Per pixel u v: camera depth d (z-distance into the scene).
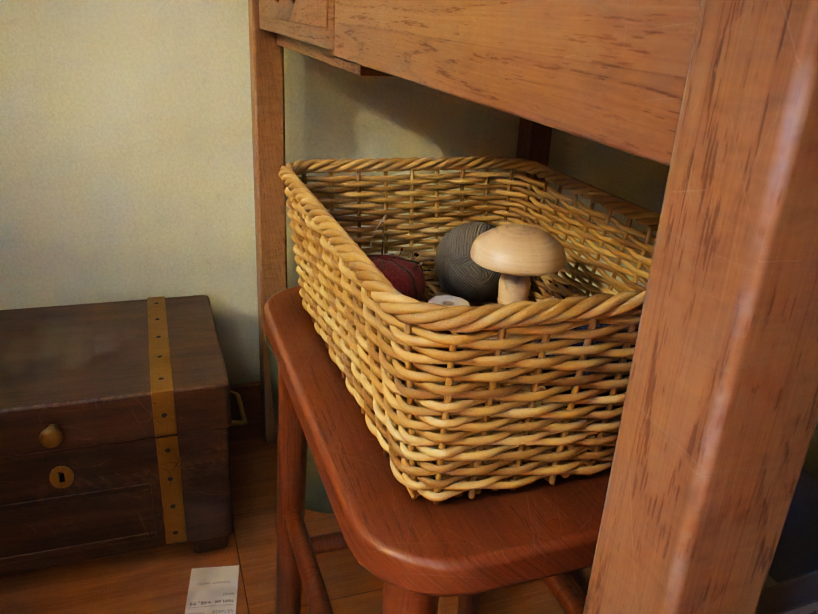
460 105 1.142
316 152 1.094
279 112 0.978
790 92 0.162
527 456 0.361
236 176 1.068
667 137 0.214
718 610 0.228
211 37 0.984
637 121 0.226
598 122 0.246
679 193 0.199
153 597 0.863
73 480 0.824
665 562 0.218
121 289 1.075
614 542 0.244
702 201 0.191
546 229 0.592
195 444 0.859
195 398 0.831
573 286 0.560
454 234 0.577
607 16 0.236
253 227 1.106
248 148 1.058
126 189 1.023
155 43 0.964
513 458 0.359
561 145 1.157
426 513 0.360
